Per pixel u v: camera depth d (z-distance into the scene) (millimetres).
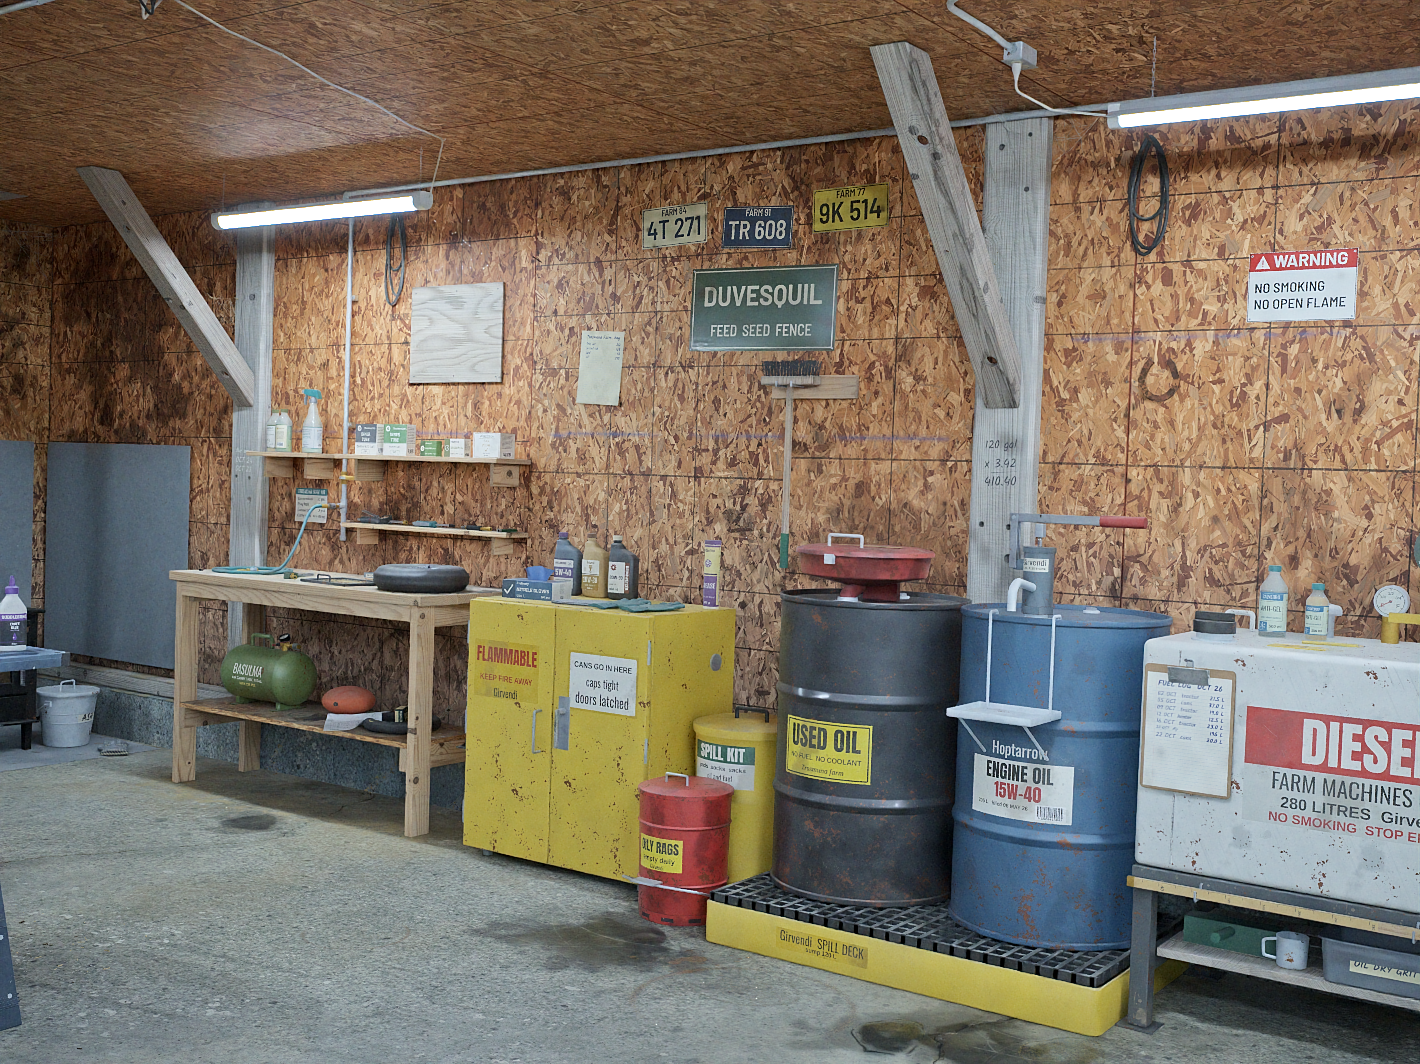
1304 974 3752
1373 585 4263
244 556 6998
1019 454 4804
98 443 7701
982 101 4708
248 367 6912
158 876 5014
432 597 5656
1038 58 4220
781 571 5390
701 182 5574
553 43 4240
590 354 5882
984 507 4875
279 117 5260
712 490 5559
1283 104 3784
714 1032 3777
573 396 5935
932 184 4364
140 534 7505
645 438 5733
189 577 6395
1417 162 4188
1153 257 4613
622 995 4023
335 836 5642
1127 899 4091
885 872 4405
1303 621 4372
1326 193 4326
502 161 5872
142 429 7536
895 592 4650
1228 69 4262
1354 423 4288
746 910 4434
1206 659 3794
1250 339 4451
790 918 4362
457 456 6131
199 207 7181
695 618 5141
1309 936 4081
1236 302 4473
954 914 4296
